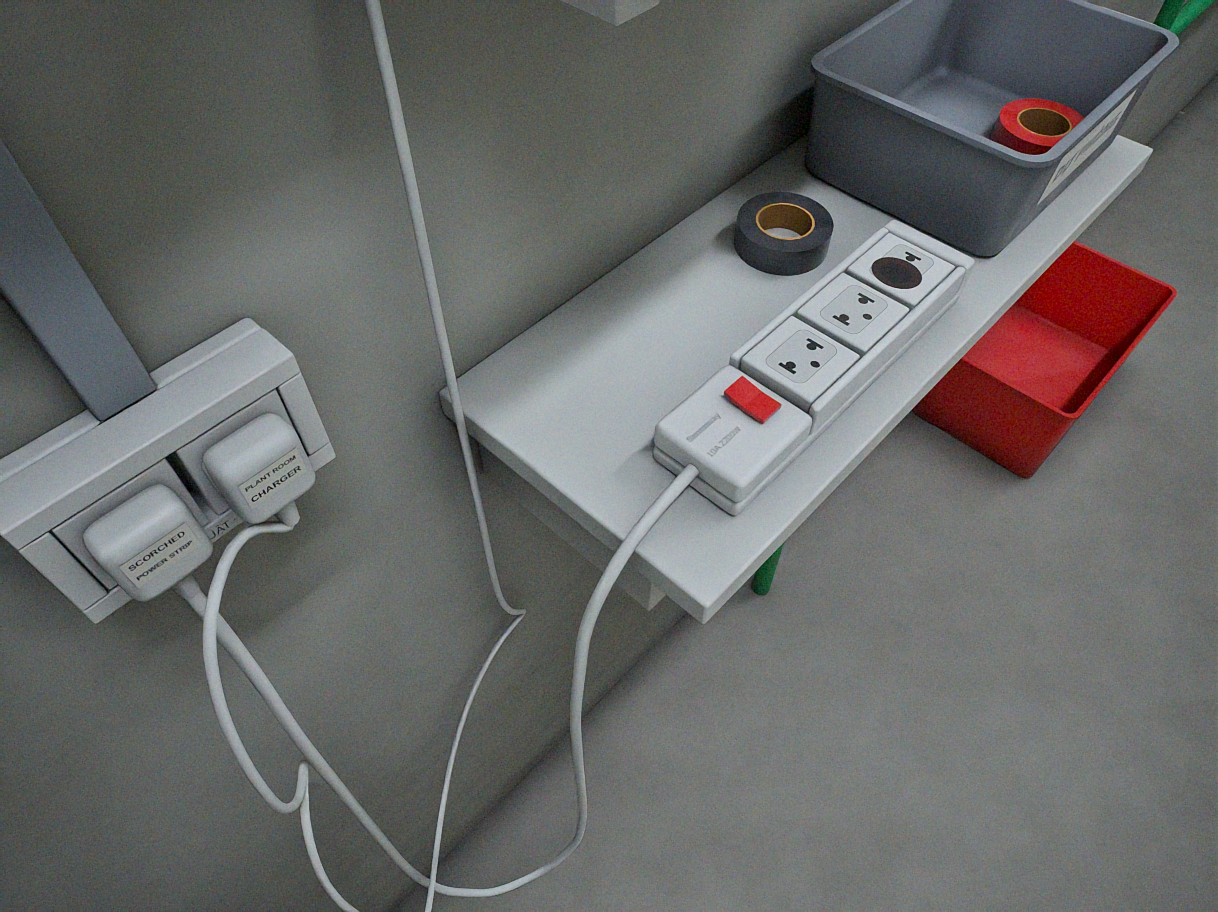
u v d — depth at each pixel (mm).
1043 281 1481
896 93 664
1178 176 1783
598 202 503
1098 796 1030
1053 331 1504
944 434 1368
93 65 268
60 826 459
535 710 935
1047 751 1063
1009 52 651
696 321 524
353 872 807
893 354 486
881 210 590
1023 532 1256
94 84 272
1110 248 1644
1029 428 1243
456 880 975
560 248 501
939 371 503
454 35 362
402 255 411
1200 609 1180
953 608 1182
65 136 274
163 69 284
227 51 296
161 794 511
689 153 546
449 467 543
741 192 602
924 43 655
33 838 449
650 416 478
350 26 325
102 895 524
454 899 963
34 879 468
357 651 586
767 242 540
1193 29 1516
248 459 337
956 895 965
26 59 254
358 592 546
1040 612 1178
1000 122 616
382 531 528
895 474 1320
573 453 463
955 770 1049
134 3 267
